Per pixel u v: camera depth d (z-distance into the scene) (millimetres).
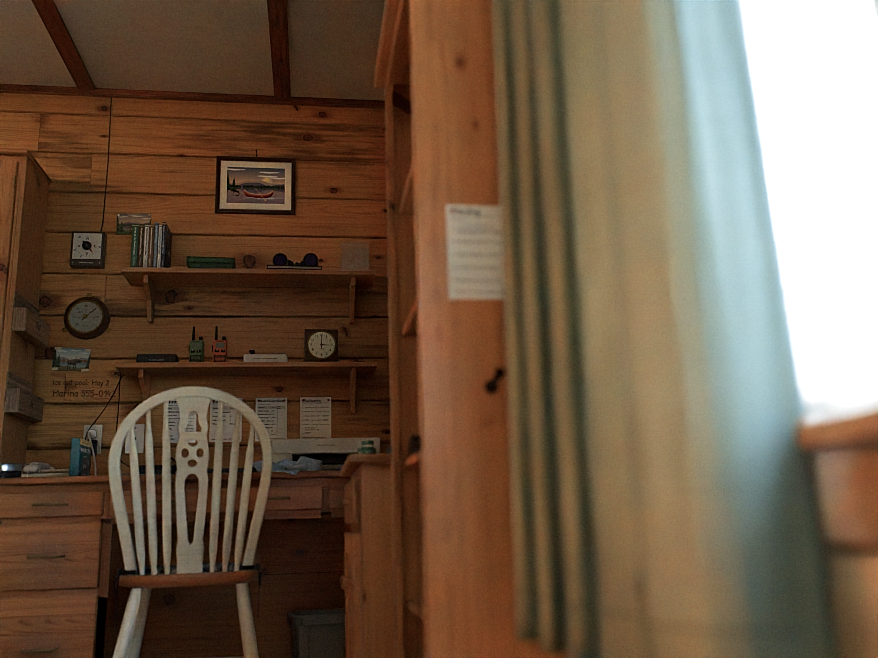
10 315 3079
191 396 2434
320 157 3711
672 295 822
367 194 3702
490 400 1470
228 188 3607
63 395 3311
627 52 911
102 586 2632
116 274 3469
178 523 2417
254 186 3626
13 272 3118
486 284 1518
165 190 3571
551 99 1140
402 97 2197
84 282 3428
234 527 3254
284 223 3614
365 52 3403
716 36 878
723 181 834
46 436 3265
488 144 1588
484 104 1607
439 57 1617
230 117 3694
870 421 667
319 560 3271
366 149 3753
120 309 3424
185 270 3299
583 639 973
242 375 3421
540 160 1143
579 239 1012
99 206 3513
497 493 1432
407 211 2092
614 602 896
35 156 3524
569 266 1081
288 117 3735
